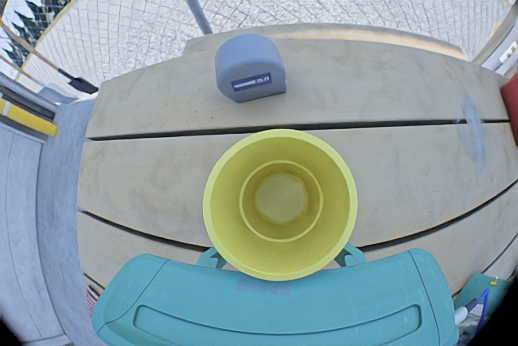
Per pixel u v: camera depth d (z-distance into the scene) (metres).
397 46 0.206
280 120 0.212
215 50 0.268
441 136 0.154
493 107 0.118
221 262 0.114
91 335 0.663
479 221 0.090
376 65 0.205
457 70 0.165
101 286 0.192
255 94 0.213
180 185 0.213
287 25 0.639
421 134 0.165
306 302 0.060
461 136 0.142
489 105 0.124
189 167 0.218
